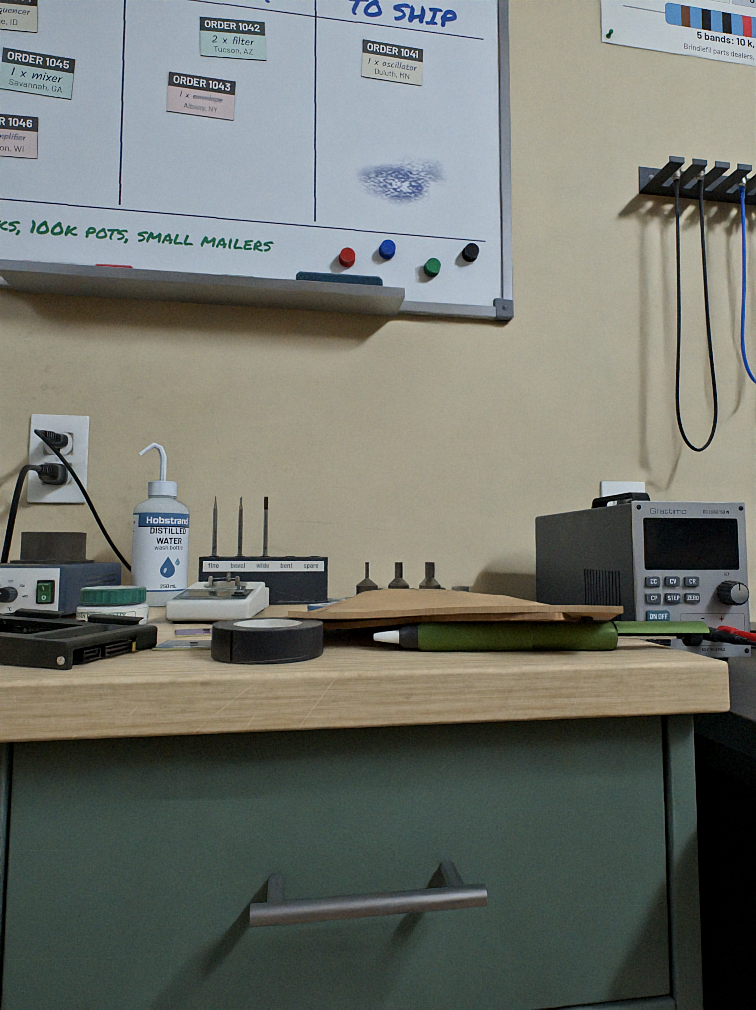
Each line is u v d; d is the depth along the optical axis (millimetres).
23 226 784
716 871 493
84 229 796
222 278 764
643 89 954
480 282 876
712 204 957
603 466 895
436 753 348
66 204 795
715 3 986
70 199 796
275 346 833
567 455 888
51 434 738
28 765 315
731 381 939
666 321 929
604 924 356
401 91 880
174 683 309
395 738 345
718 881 490
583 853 357
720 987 486
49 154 796
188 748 328
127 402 798
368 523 835
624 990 355
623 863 361
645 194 940
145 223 809
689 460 917
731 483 925
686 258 943
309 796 336
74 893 314
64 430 778
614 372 909
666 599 552
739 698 432
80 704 301
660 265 935
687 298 938
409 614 384
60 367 788
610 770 364
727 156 968
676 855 364
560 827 356
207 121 832
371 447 843
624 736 367
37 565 541
